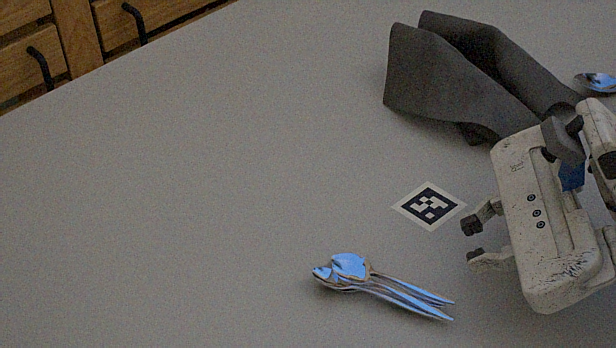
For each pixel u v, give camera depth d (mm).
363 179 1063
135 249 1004
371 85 1203
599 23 1280
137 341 904
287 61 1262
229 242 1001
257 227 1016
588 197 1009
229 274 965
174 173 1098
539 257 816
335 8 1362
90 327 922
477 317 893
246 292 943
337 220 1014
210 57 1286
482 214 907
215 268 973
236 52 1291
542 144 902
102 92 1243
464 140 1102
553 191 860
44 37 1380
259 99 1199
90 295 956
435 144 1101
